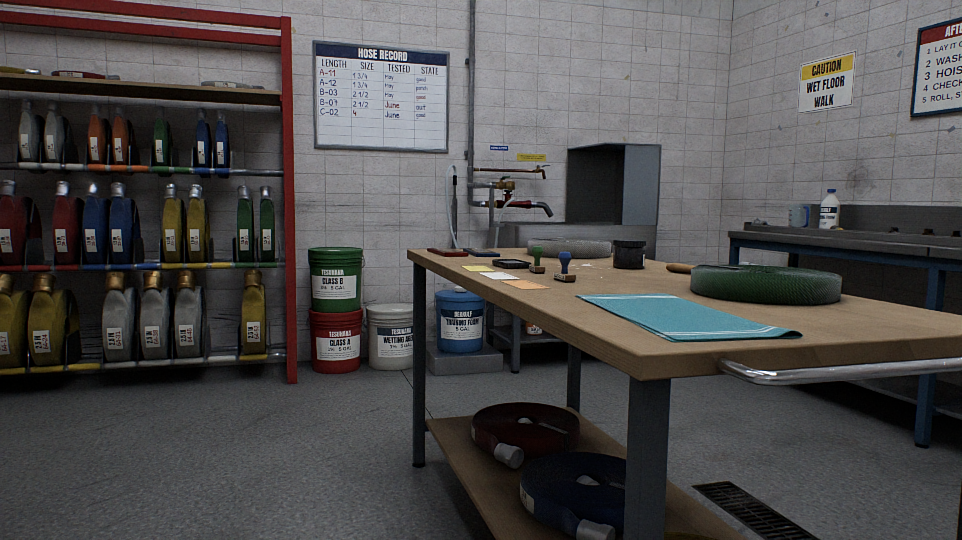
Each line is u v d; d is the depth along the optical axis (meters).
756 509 2.083
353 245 3.841
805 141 3.821
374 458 2.429
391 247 3.909
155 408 2.960
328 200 3.770
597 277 1.566
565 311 1.088
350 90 3.730
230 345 3.699
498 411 2.247
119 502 2.066
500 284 1.413
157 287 3.163
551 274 1.613
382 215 3.872
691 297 1.268
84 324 3.471
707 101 4.439
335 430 2.712
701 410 3.045
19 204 3.042
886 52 3.310
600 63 4.177
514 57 4.005
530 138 4.093
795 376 0.770
